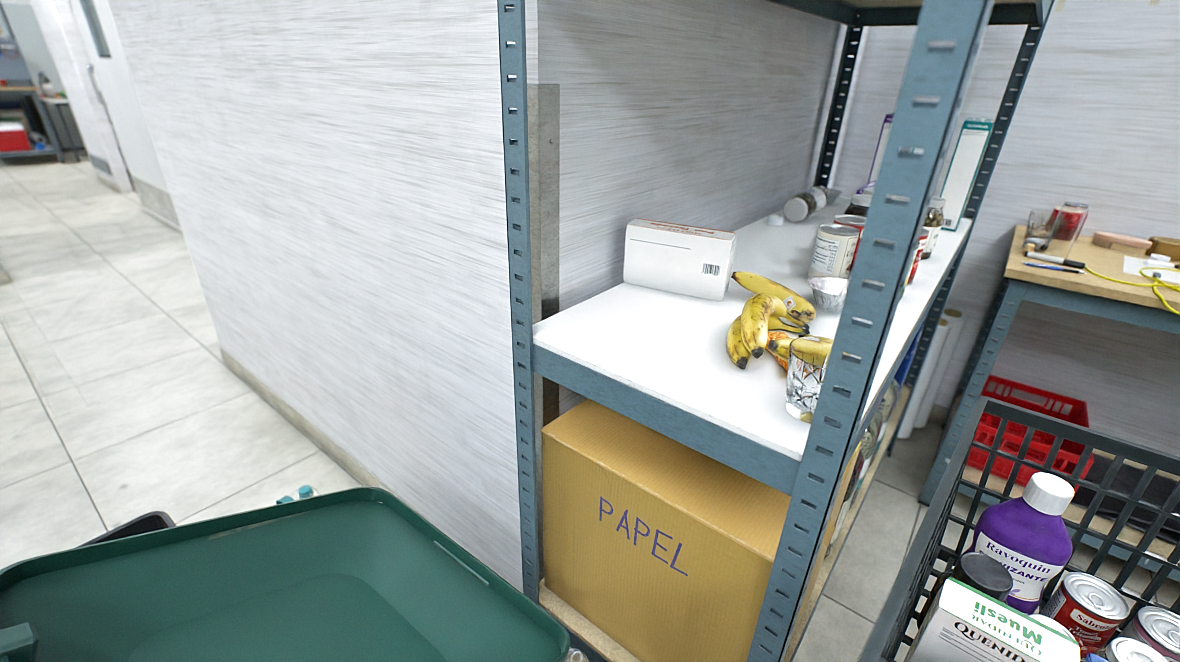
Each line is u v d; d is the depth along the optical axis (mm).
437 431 1320
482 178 894
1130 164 1607
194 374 2354
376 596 819
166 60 1647
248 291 1898
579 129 848
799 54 1470
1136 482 1670
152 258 3668
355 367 1512
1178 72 1486
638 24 885
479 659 738
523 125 663
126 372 2350
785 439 601
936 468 1708
